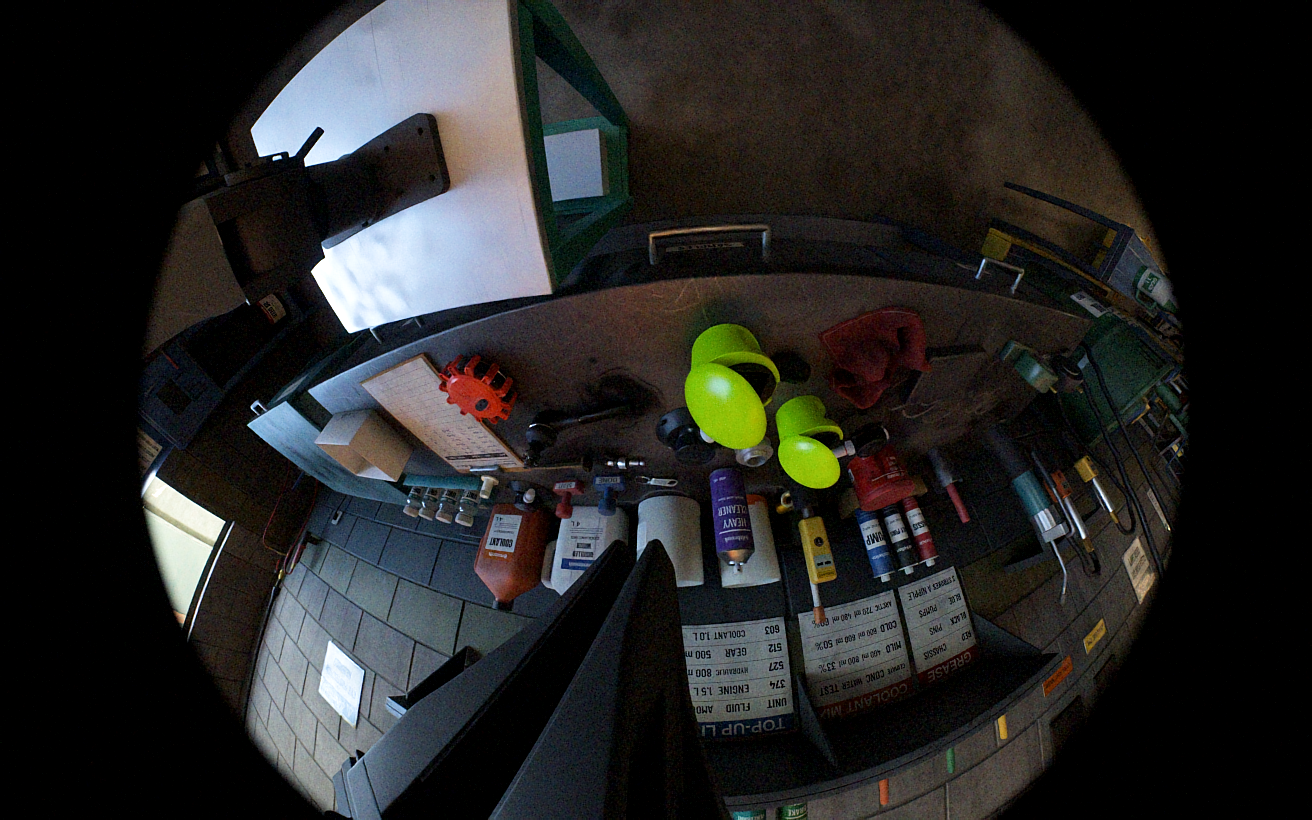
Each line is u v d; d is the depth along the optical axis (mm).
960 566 474
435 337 259
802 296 233
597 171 518
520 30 64
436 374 299
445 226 160
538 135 140
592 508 626
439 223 157
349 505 901
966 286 196
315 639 403
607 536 576
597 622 52
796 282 223
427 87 71
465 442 426
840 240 716
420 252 172
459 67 68
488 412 318
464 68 69
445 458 478
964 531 532
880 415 355
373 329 322
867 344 256
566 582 508
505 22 51
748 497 576
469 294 214
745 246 317
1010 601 332
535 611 610
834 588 556
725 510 434
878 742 202
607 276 286
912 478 572
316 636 414
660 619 51
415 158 105
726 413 209
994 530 489
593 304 245
